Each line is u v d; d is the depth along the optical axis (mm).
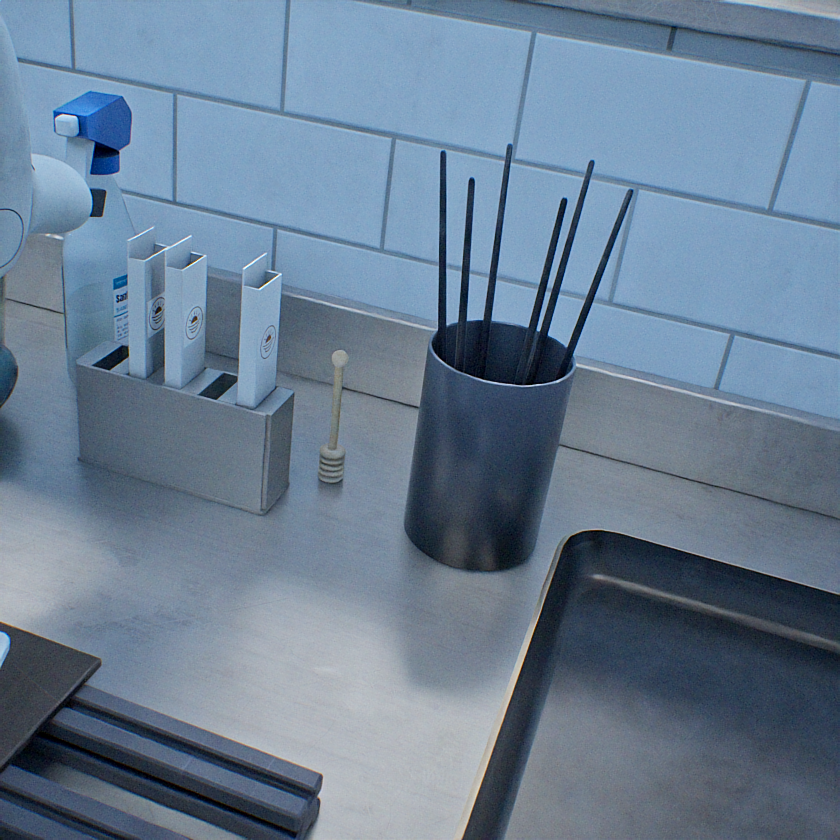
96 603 641
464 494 683
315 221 888
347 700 595
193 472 745
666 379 841
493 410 649
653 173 781
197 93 870
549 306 696
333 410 767
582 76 766
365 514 760
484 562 708
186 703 578
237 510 745
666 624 687
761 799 565
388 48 802
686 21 714
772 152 748
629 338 845
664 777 570
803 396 820
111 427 751
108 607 639
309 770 510
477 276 863
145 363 723
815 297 783
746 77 731
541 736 586
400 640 645
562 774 563
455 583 702
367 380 916
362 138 841
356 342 902
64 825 472
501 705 559
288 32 822
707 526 801
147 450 749
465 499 684
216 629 634
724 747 595
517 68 778
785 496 839
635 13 722
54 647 554
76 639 612
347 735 572
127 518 721
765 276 788
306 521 744
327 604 667
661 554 710
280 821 490
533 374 716
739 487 848
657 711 615
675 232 795
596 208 806
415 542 726
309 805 499
